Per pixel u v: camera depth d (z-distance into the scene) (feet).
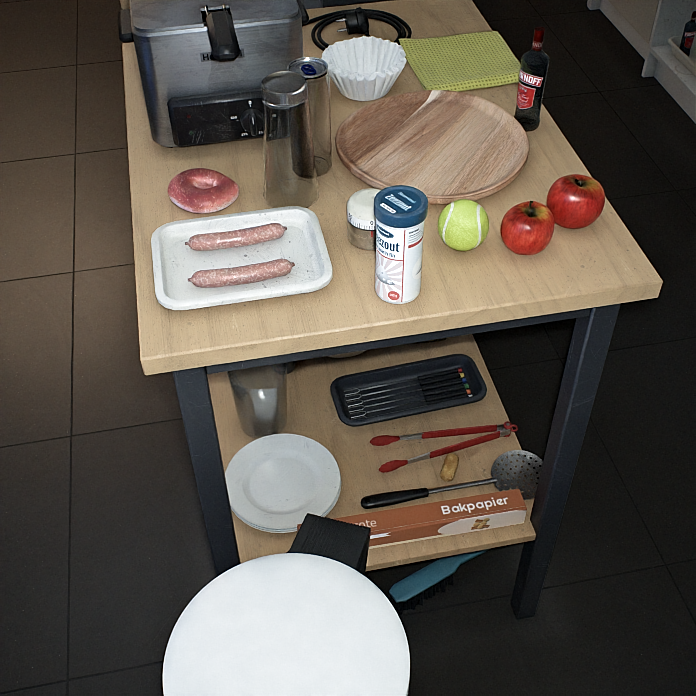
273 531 5.143
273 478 5.398
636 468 6.714
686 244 8.537
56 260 8.478
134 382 7.379
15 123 10.169
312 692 3.526
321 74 3.918
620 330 7.737
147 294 3.704
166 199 4.160
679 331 7.721
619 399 7.190
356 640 3.678
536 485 5.396
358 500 5.355
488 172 4.221
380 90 4.682
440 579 5.872
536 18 11.823
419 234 3.432
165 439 6.958
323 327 3.556
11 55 11.282
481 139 4.417
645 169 9.403
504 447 5.620
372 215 3.754
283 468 5.451
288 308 3.635
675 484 6.609
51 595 6.035
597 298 3.718
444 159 4.300
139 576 6.128
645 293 3.756
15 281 8.274
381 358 6.169
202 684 3.560
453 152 4.341
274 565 3.939
